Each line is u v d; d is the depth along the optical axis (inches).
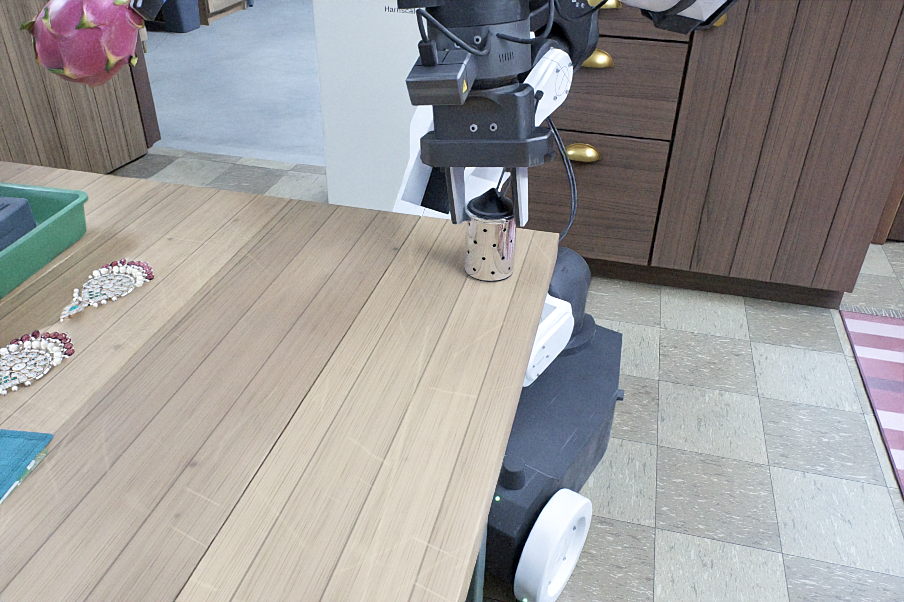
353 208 34.02
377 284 28.66
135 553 17.95
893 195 90.46
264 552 18.05
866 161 69.68
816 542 54.67
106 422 21.78
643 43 68.94
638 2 26.19
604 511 56.73
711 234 77.17
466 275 29.22
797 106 68.60
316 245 31.02
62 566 17.60
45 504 19.16
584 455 54.03
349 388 23.30
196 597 16.98
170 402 22.58
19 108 91.23
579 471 54.28
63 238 29.72
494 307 27.34
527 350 25.25
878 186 70.61
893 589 51.42
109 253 30.11
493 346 25.31
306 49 167.31
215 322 26.17
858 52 65.06
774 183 72.83
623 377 70.50
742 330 77.47
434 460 20.75
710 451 62.40
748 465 61.12
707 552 53.72
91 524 18.66
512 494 46.97
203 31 179.25
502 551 47.06
